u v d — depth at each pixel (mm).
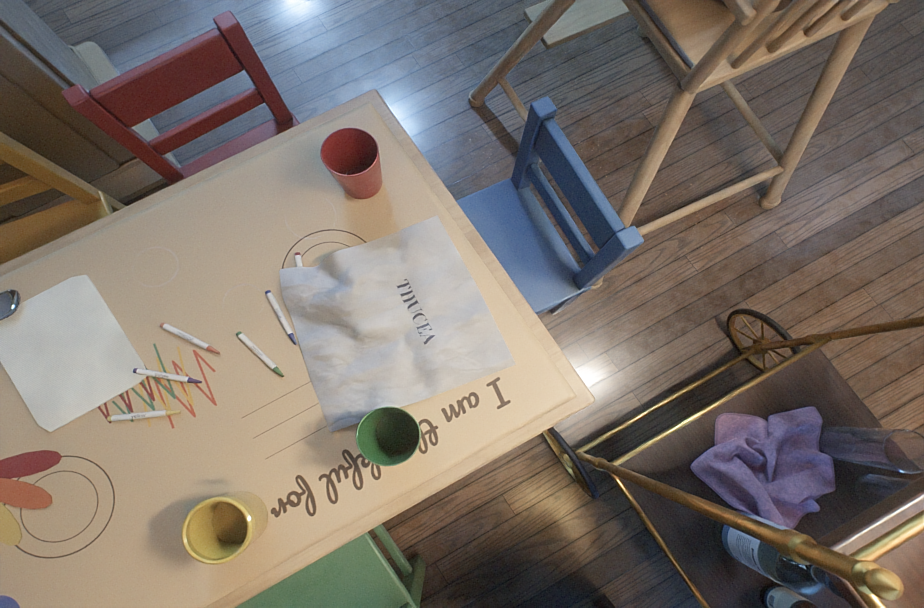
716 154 1363
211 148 1356
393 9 1438
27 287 753
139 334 741
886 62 1416
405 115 1378
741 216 1331
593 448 1220
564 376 734
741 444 897
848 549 393
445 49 1416
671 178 1349
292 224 774
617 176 1349
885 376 1256
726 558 896
